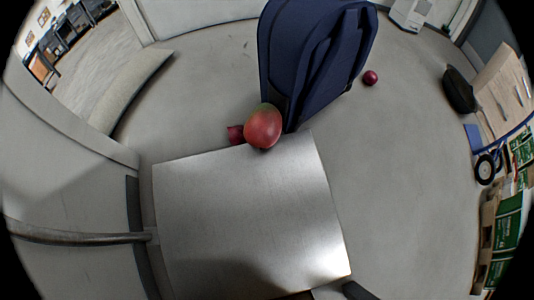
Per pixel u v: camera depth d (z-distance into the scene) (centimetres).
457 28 92.1
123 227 36.4
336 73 38.8
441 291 25.0
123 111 60.1
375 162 53.1
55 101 16.3
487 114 48.5
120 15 142.0
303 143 47.8
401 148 54.7
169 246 37.1
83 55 108.8
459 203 42.3
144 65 62.8
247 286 33.5
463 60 99.7
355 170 52.4
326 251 36.6
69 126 22.0
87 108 68.6
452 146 54.0
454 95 57.2
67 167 20.7
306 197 42.2
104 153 35.8
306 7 22.1
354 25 22.6
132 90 60.4
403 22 86.7
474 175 46.0
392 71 71.1
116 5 184.3
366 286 36.7
